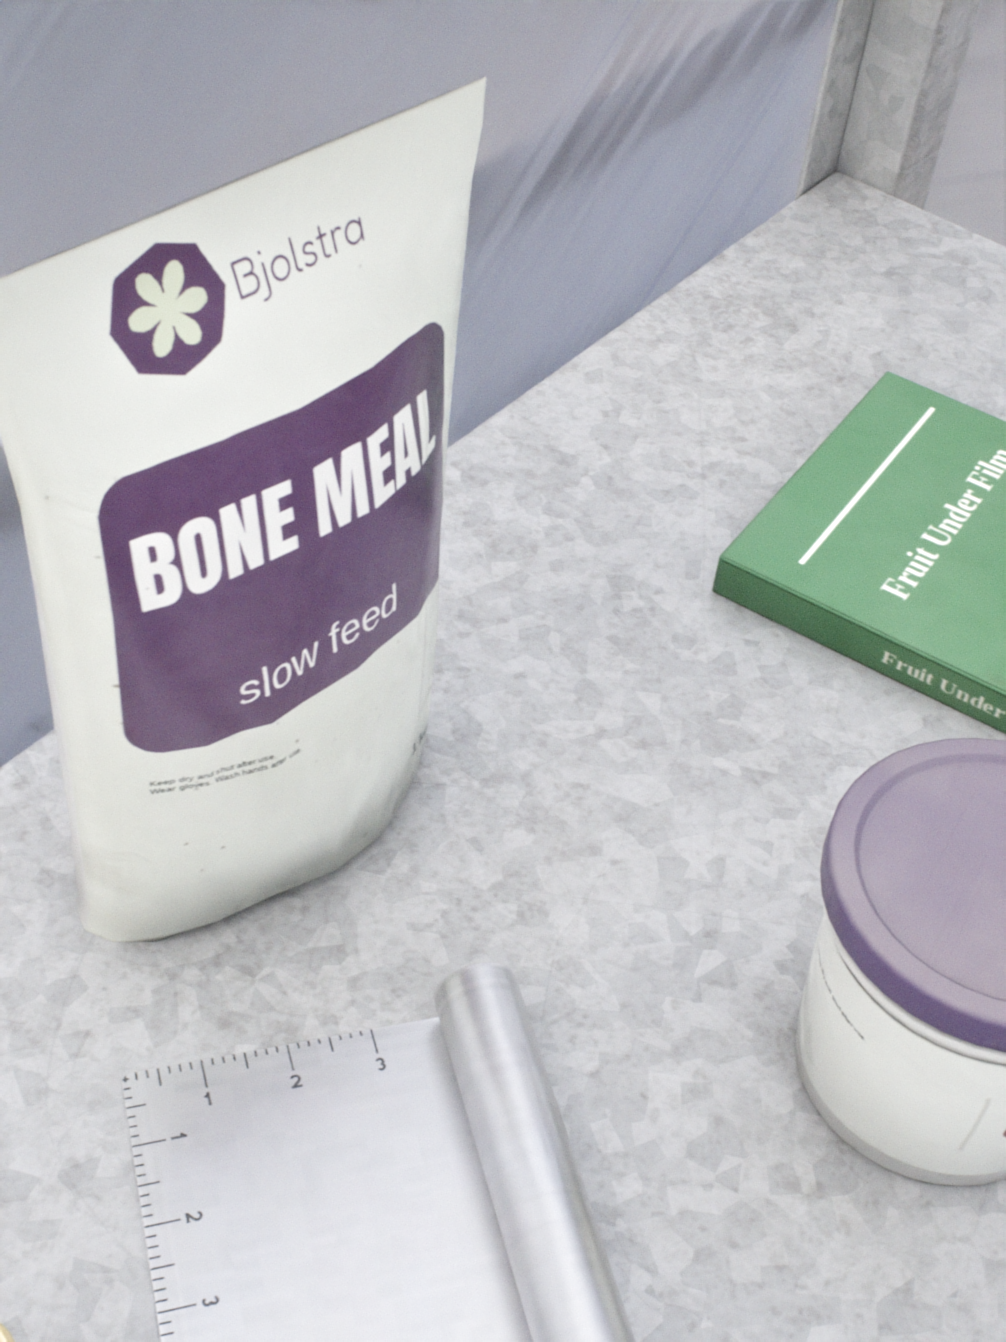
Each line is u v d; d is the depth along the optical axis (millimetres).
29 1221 519
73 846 576
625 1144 552
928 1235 540
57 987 573
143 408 461
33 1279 508
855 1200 546
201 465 479
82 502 464
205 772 539
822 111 907
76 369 445
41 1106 544
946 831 525
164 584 490
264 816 564
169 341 459
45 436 449
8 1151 533
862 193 939
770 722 677
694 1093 566
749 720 677
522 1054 542
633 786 650
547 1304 492
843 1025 529
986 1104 513
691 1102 564
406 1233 525
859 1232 539
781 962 603
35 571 480
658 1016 584
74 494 462
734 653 701
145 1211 523
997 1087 506
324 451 504
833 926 509
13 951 581
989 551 726
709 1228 535
